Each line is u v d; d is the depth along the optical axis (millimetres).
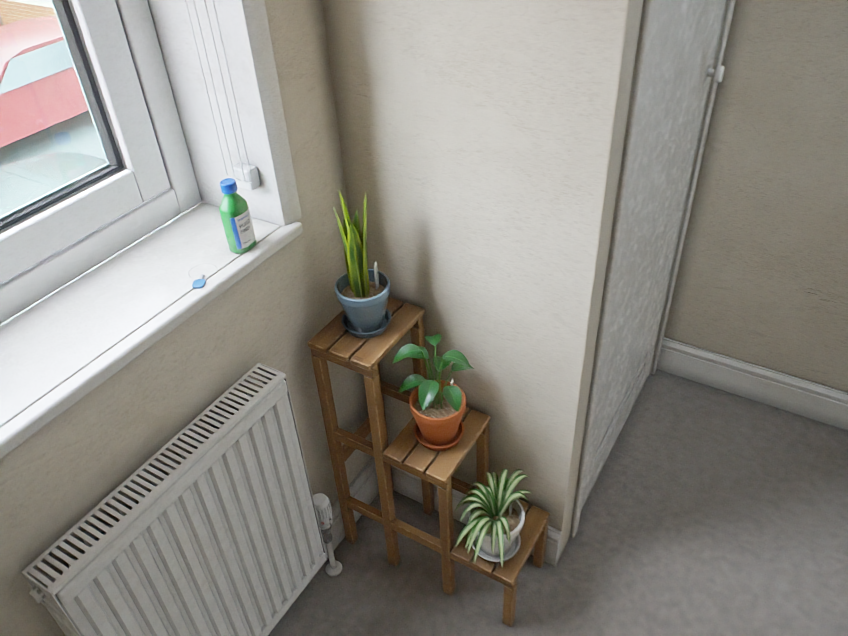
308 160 1326
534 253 1297
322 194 1395
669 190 1672
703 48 1535
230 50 1134
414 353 1394
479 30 1110
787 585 1723
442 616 1696
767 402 2193
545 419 1531
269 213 1311
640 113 1220
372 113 1312
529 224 1267
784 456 2035
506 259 1339
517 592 1737
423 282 1492
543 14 1043
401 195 1388
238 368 1324
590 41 1030
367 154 1374
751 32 1669
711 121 1830
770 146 1789
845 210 1780
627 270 1514
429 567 1801
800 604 1684
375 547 1854
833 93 1651
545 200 1221
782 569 1757
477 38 1119
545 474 1636
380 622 1691
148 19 1174
